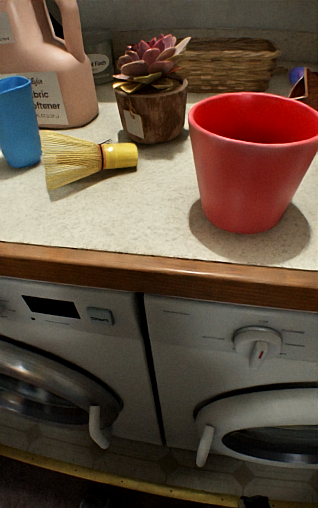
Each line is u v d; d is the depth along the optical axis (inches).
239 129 11.31
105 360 18.72
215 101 10.47
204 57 19.32
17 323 17.25
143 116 14.38
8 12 13.98
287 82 22.77
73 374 20.07
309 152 8.16
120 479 33.73
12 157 14.53
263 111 10.71
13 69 16.05
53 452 36.14
